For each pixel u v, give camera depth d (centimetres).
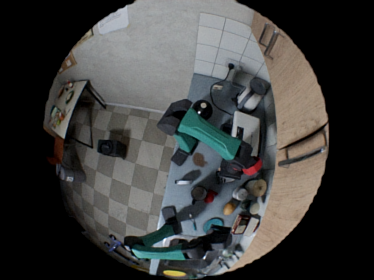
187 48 73.3
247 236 58.2
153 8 39.0
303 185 12.1
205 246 30.7
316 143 11.0
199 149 80.3
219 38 58.5
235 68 78.5
